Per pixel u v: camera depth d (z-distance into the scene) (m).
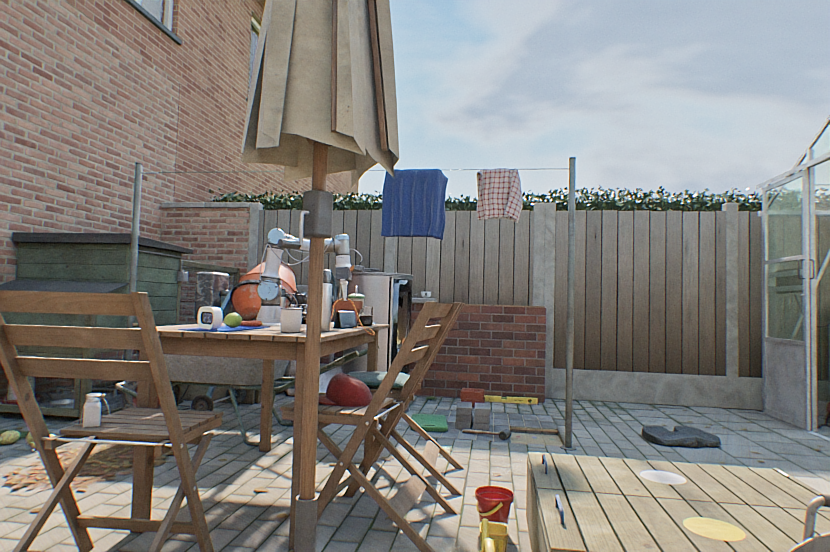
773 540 1.367
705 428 3.831
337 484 1.855
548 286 4.948
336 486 1.857
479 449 3.104
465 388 4.536
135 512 1.877
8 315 3.519
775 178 4.282
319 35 1.243
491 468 2.739
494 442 3.267
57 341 1.385
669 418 4.163
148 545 1.788
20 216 3.935
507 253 5.029
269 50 1.201
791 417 4.009
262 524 1.983
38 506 2.089
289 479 2.482
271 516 2.058
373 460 2.270
